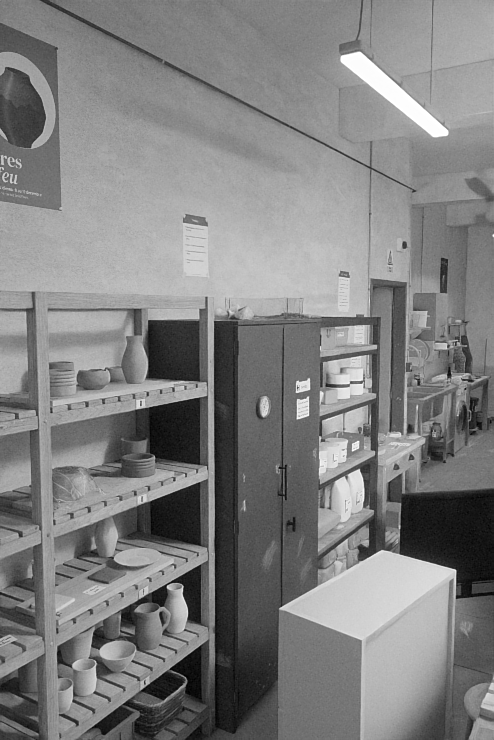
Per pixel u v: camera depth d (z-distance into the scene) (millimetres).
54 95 2411
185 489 2854
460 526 4192
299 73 4045
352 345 4091
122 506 2257
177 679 2773
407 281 6059
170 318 3066
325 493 4291
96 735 2476
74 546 2610
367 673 2206
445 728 2750
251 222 3645
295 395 3115
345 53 2387
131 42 2749
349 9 3355
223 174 3385
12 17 2240
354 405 3909
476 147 6213
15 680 2353
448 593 2697
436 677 2655
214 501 2741
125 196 2764
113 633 2647
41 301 1906
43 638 1986
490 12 3387
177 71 3021
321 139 4356
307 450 3258
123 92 2723
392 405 6153
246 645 2831
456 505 4172
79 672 2244
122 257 2766
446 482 6925
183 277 3133
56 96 2419
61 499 2071
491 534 4245
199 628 2738
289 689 2347
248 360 2729
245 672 2835
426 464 7728
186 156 3110
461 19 3469
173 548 2705
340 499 4011
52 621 2003
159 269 2980
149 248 2913
